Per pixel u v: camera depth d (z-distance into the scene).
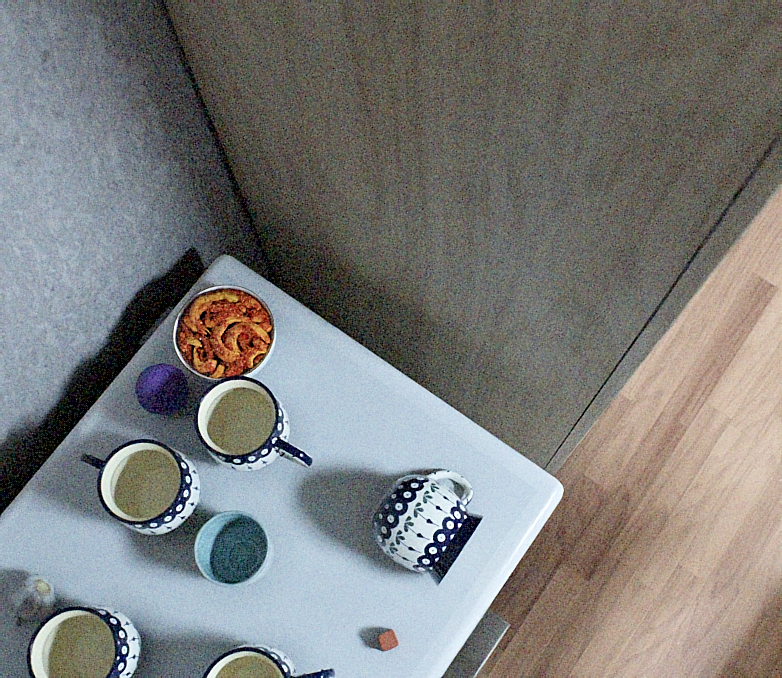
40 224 0.953
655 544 1.970
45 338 1.088
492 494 1.125
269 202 1.212
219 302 1.140
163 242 1.195
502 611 1.931
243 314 1.139
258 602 1.089
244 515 1.048
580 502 1.995
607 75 0.562
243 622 1.082
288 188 1.116
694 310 2.118
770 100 0.495
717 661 1.904
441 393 1.505
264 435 1.137
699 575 1.952
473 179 0.790
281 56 0.822
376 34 0.689
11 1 0.749
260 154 1.076
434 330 1.234
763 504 1.995
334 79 0.795
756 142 0.529
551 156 0.680
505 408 1.340
